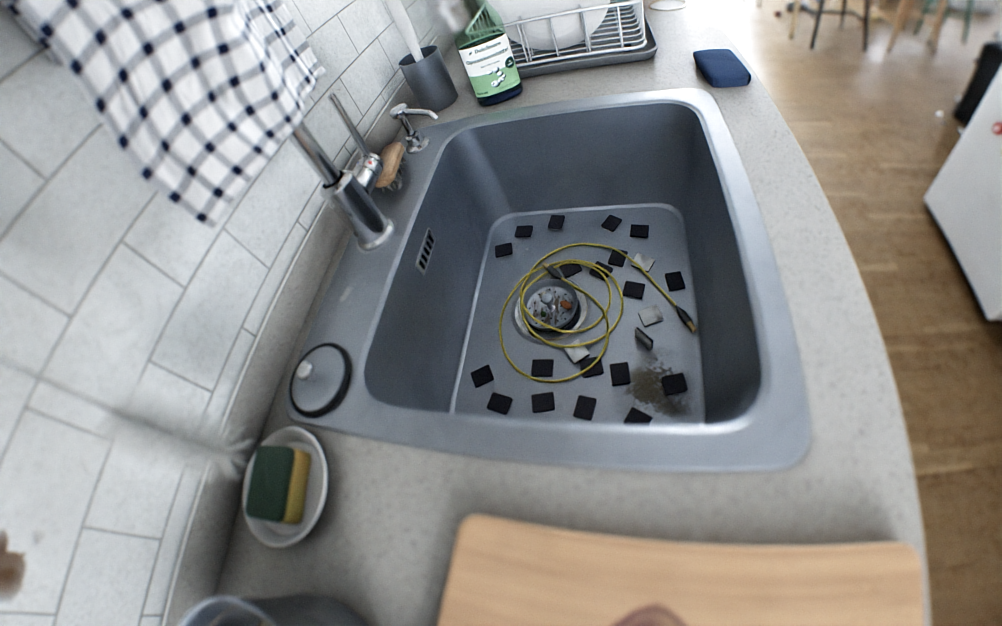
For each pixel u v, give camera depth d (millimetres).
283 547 284
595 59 552
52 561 150
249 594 264
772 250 305
